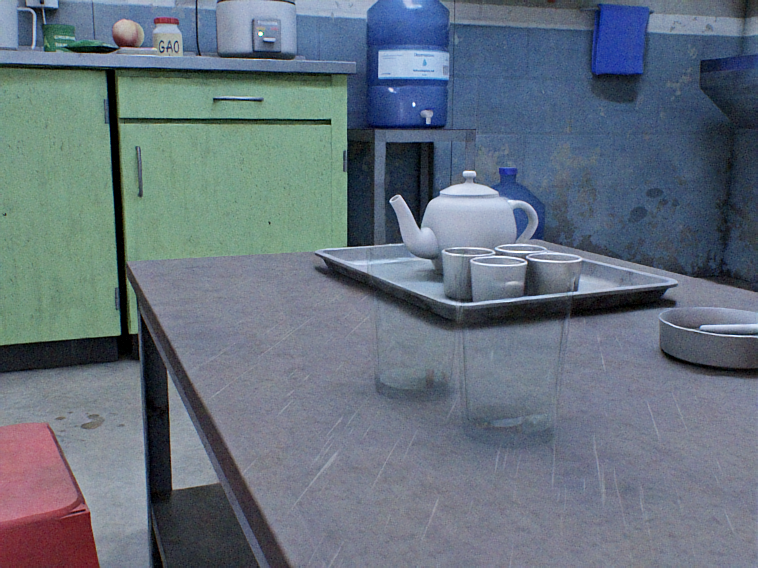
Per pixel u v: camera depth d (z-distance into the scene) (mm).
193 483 1476
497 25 2933
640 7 3052
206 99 2140
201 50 2583
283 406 524
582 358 635
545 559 342
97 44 2041
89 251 2103
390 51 2486
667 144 3293
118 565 1203
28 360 2143
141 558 1223
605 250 3277
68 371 2133
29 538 757
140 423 1768
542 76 3035
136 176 2111
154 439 1111
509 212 940
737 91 2948
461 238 917
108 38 2480
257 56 2316
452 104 2926
